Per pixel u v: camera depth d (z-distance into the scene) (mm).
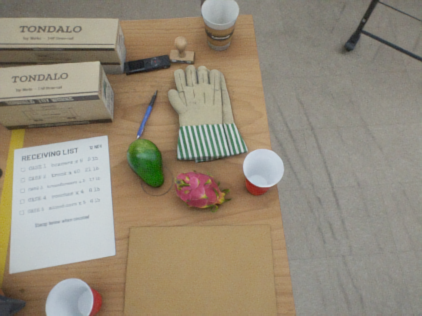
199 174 725
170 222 761
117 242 744
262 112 866
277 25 1995
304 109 1787
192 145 794
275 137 1726
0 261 728
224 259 727
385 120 1765
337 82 1850
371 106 1795
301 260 1504
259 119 859
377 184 1636
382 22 2006
